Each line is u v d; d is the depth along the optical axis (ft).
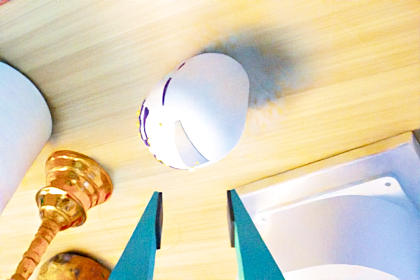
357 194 1.468
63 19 1.427
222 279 1.976
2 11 1.459
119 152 1.692
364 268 1.299
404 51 1.245
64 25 1.439
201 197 1.727
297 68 1.349
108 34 1.423
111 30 1.413
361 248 1.335
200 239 1.861
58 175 1.719
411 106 1.332
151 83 1.491
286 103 1.423
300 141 1.490
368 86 1.329
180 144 1.238
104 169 1.759
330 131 1.444
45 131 1.617
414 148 1.351
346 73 1.322
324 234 1.403
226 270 1.936
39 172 1.854
